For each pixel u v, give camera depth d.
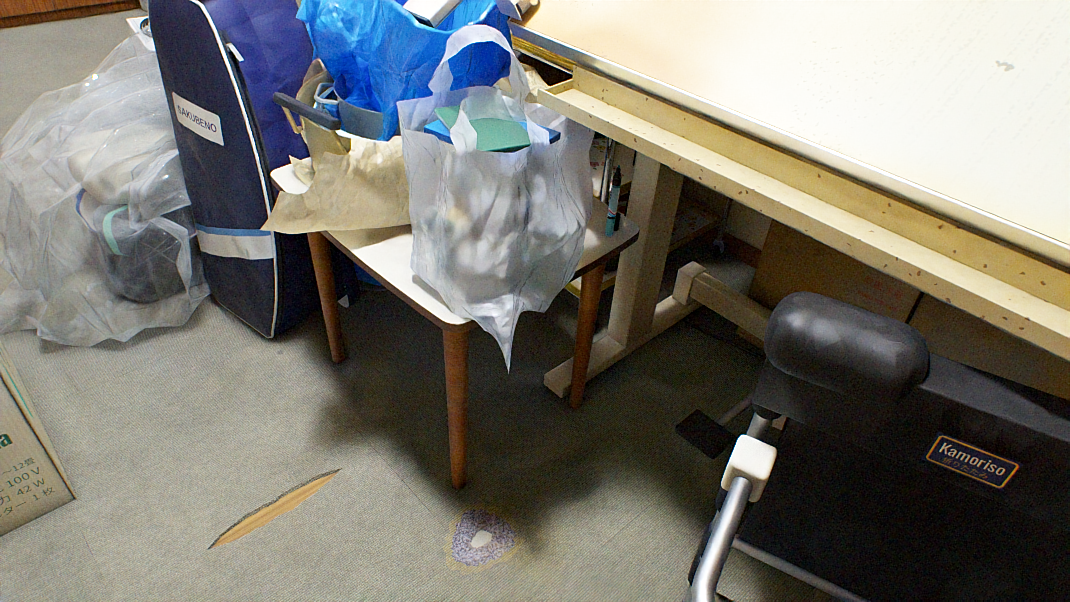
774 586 1.225
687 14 0.914
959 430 0.646
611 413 1.527
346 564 1.213
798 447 0.775
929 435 0.663
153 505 1.284
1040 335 0.604
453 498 1.332
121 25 3.321
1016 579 0.721
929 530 0.740
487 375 1.599
